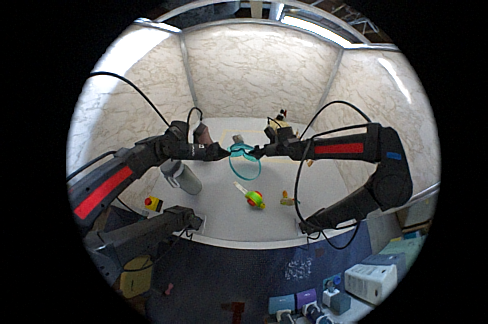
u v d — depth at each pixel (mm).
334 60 345
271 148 368
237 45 367
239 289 558
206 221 339
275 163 551
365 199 98
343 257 691
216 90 658
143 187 321
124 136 200
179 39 233
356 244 759
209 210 369
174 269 568
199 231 299
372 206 84
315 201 415
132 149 92
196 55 385
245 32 288
